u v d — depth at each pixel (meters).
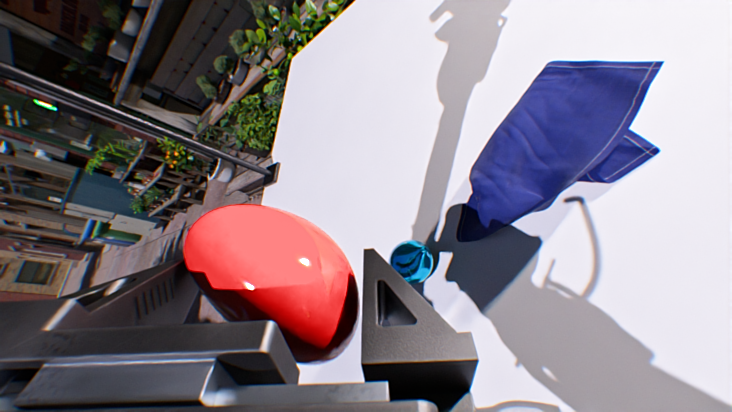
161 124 3.592
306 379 0.527
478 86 0.455
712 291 0.238
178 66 2.293
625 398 0.254
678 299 0.249
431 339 0.089
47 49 4.165
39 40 2.009
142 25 1.711
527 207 0.337
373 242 0.512
